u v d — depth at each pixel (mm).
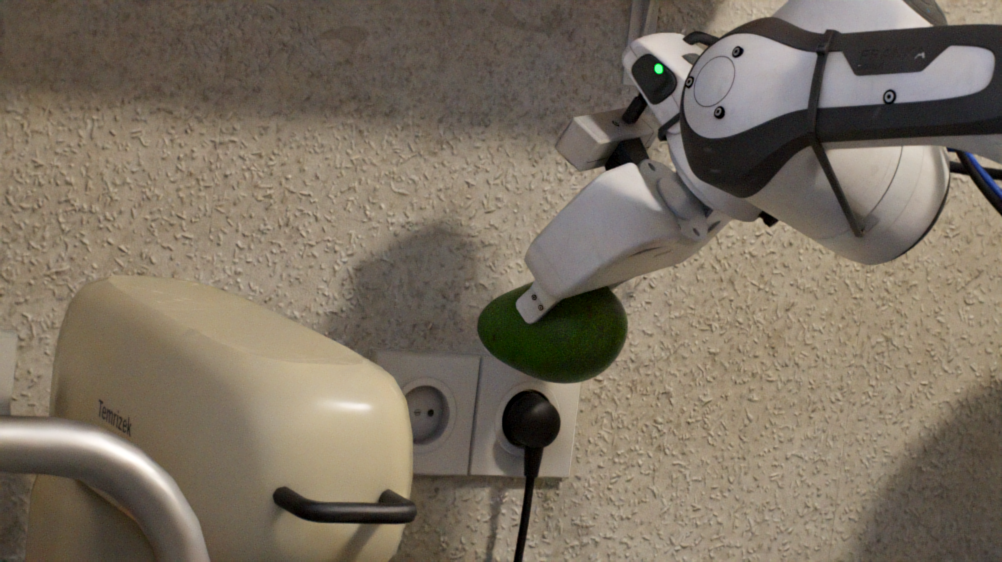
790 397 2179
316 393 1540
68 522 1744
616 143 1879
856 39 1646
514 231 2051
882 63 1624
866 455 2219
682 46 1875
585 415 2100
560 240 1815
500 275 2051
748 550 2183
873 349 2207
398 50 1988
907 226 1737
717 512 2165
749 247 2142
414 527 2050
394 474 1558
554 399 2072
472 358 2038
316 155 1973
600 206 1807
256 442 1528
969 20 2201
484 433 2051
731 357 2150
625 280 1962
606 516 2121
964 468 2264
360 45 1975
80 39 1884
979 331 2250
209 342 1598
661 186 1876
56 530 1753
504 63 2027
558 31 2042
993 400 2267
